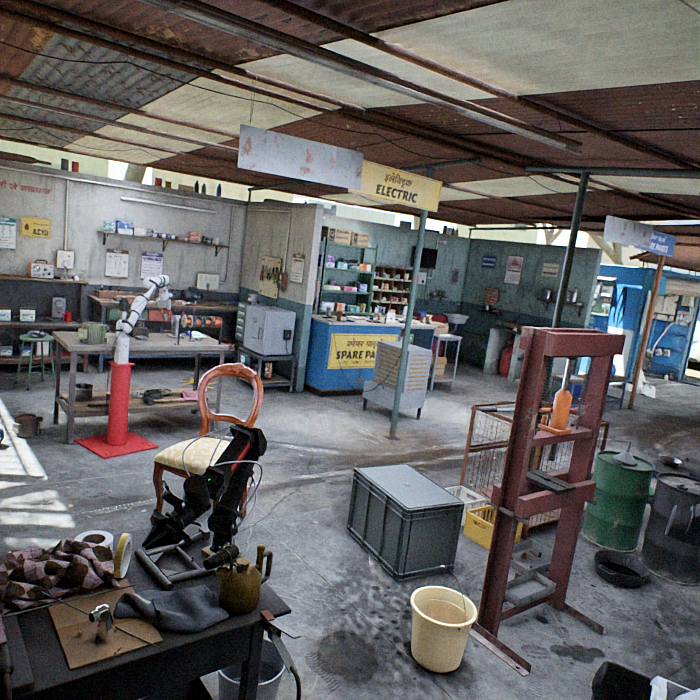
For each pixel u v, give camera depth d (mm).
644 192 6004
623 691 2134
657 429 7450
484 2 1904
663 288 9930
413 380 6310
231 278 8084
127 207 7097
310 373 7047
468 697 2451
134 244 7234
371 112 3853
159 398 5072
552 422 2838
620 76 2403
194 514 1651
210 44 3017
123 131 5440
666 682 2187
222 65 3223
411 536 3217
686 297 11548
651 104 2755
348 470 4755
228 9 2385
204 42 2948
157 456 3408
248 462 1914
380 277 9319
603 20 1847
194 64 3417
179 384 6705
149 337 5116
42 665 1350
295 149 3607
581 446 3036
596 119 3211
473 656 2707
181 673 1552
